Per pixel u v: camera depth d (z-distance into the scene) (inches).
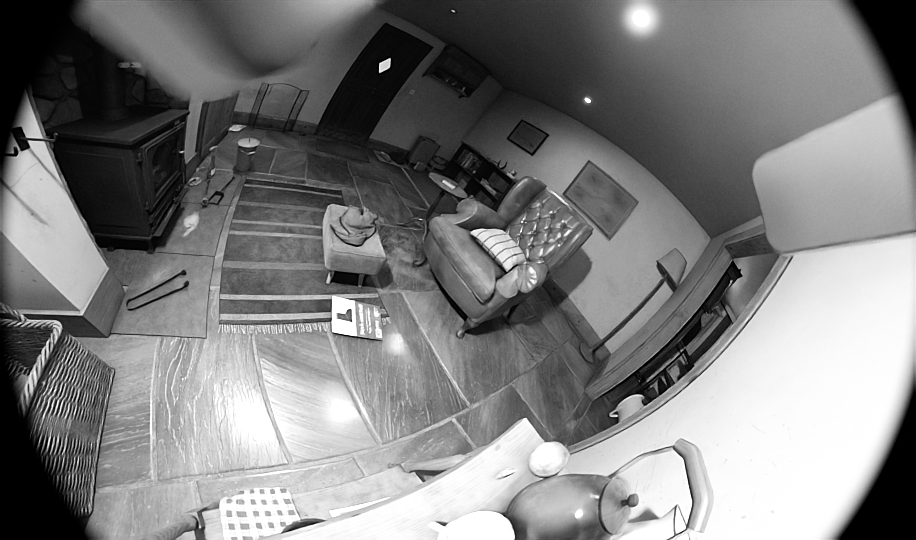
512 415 48.48
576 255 113.19
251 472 9.29
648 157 71.91
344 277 52.45
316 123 98.59
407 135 141.83
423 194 122.56
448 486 7.82
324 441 22.43
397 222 86.83
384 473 19.56
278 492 8.08
